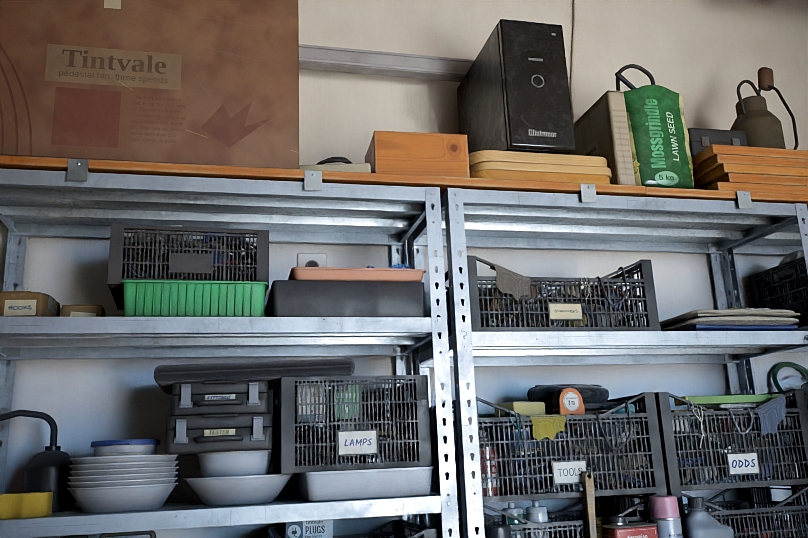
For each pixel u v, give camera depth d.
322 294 1.647
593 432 1.782
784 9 2.710
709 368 2.258
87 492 1.466
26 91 1.590
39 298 1.619
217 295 1.599
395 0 2.338
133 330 1.522
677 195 1.906
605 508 2.036
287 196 1.681
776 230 2.140
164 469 1.528
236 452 1.552
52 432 1.680
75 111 1.604
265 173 1.661
